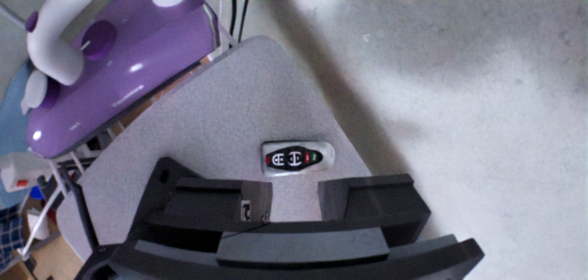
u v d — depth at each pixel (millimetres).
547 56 63
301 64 365
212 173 190
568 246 69
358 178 67
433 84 179
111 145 156
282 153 204
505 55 97
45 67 64
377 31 192
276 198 211
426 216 53
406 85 210
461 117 171
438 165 243
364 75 257
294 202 217
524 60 84
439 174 251
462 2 102
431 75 174
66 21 59
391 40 186
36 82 68
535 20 58
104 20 105
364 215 54
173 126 178
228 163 196
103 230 144
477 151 173
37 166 172
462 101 160
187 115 183
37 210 521
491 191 178
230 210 57
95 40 103
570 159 68
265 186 119
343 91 321
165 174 174
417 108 218
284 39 348
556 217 91
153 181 161
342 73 291
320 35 269
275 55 214
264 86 209
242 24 333
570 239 67
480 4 90
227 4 417
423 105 207
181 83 183
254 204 84
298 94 222
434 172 258
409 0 138
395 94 234
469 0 96
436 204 297
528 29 68
